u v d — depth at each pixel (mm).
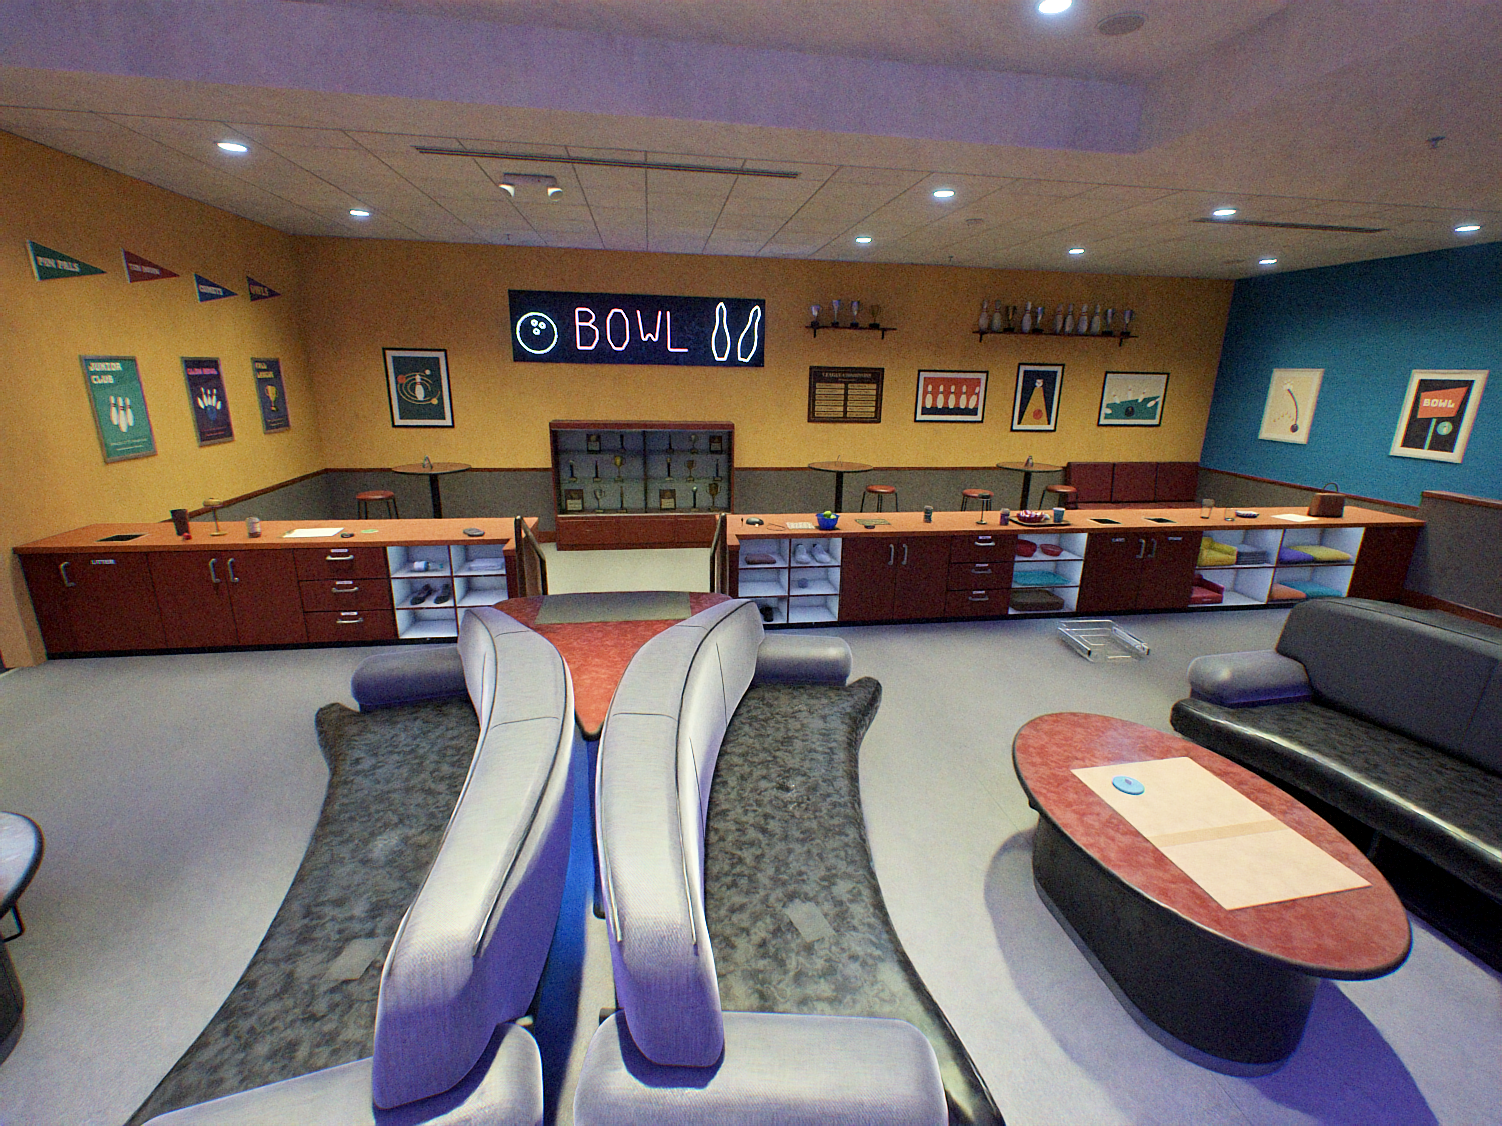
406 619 4579
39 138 4052
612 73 3397
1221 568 5329
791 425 8447
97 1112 1679
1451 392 6487
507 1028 1300
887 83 3608
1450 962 2198
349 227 6619
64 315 4307
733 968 1603
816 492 8737
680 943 1178
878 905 1812
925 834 2750
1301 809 2100
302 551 4179
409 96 3289
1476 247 6270
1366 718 2831
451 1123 1138
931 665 4325
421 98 3301
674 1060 1213
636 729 1729
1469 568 5211
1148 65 3573
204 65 3132
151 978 2043
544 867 1479
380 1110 1143
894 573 4864
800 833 2080
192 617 4182
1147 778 2238
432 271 7358
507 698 1875
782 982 1569
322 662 4180
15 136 4000
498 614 2684
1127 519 5326
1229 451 9003
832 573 5018
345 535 4279
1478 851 2105
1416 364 6784
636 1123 1168
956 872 2545
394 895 1802
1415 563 5579
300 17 3140
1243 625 5139
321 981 1545
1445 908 2369
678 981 1168
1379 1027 1972
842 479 7879
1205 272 8306
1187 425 9326
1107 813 2061
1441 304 6558
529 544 4605
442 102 3346
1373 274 7165
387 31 3206
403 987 1104
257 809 2813
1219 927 1643
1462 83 2885
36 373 4100
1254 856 1885
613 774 1542
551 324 7678
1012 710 3772
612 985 2052
